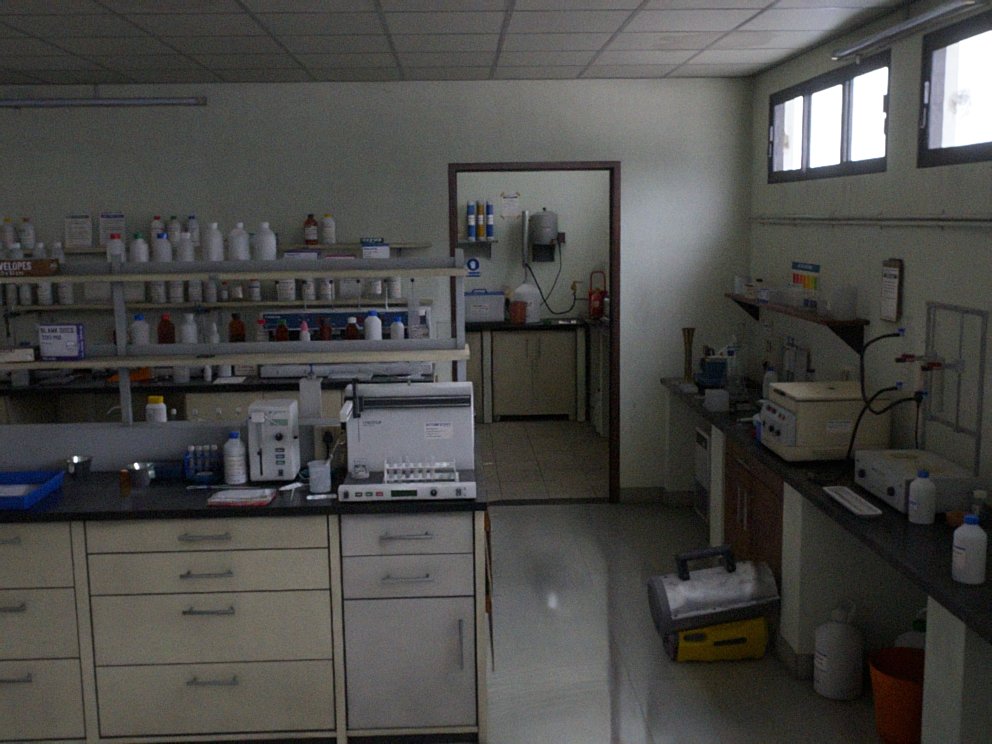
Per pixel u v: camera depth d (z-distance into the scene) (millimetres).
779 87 5661
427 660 3464
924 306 3973
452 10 4025
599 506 6411
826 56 4949
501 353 8983
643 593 4925
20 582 3366
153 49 4830
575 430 8688
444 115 6099
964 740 2706
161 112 6040
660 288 6290
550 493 6726
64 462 3830
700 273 6286
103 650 3408
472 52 5056
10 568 3358
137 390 5565
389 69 5589
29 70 5434
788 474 3969
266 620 3414
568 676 4050
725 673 4056
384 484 3386
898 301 4203
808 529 3916
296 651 3432
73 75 5640
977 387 3583
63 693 3424
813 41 4890
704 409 5314
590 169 6269
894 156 4214
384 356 3715
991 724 2702
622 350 6336
